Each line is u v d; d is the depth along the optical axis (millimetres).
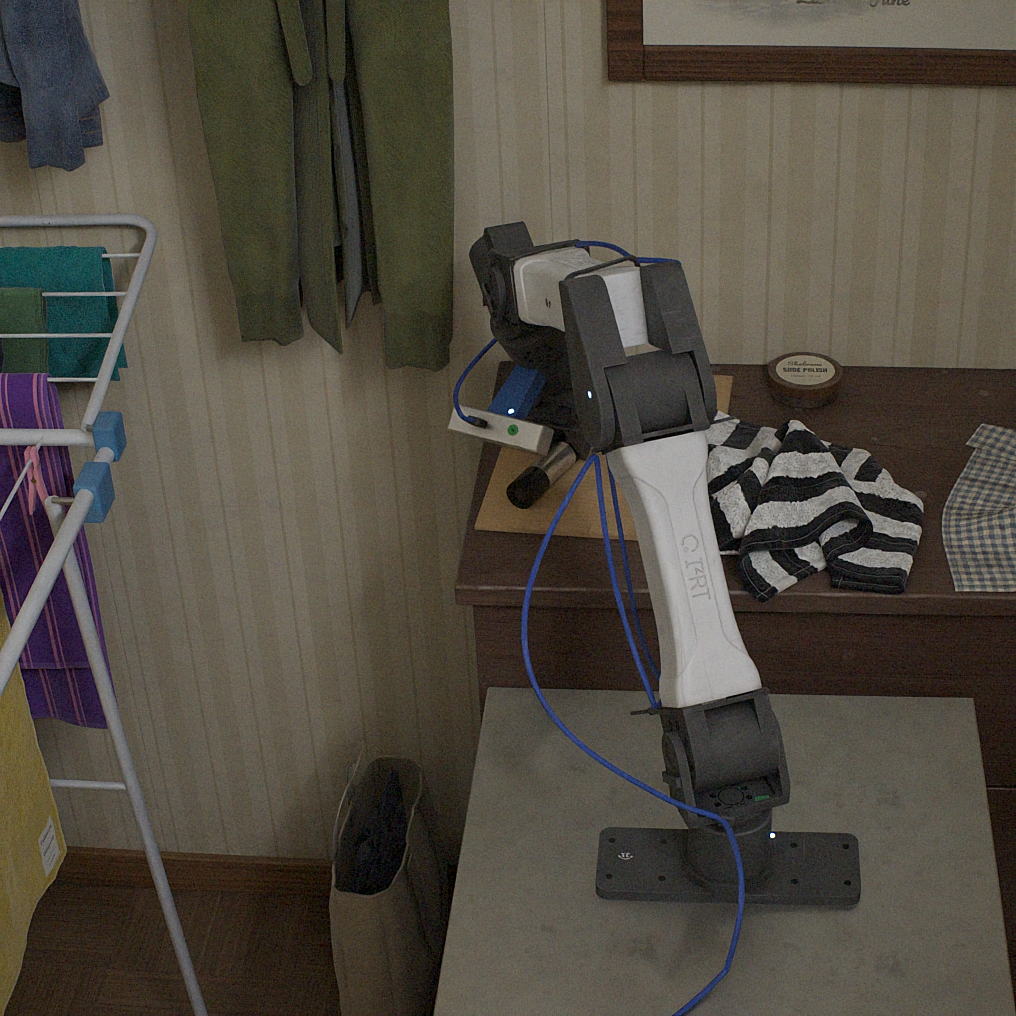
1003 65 1774
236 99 1724
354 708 2329
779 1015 1353
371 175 1763
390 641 2265
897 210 1894
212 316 2038
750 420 1914
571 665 1760
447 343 1867
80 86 1788
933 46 1781
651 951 1411
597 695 1658
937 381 1962
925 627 1699
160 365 2079
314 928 2458
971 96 1818
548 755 1597
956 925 1415
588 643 1744
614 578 1461
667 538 1403
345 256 1814
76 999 2367
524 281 1582
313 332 2038
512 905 1456
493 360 2037
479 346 2029
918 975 1376
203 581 2241
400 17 1664
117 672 2334
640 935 1425
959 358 1982
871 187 1883
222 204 1803
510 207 1934
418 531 2172
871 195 1888
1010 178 1862
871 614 1696
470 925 1441
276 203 1797
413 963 2203
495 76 1855
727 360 2010
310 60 1709
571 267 1509
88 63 1794
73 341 1961
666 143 1879
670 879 1458
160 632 2291
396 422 2092
